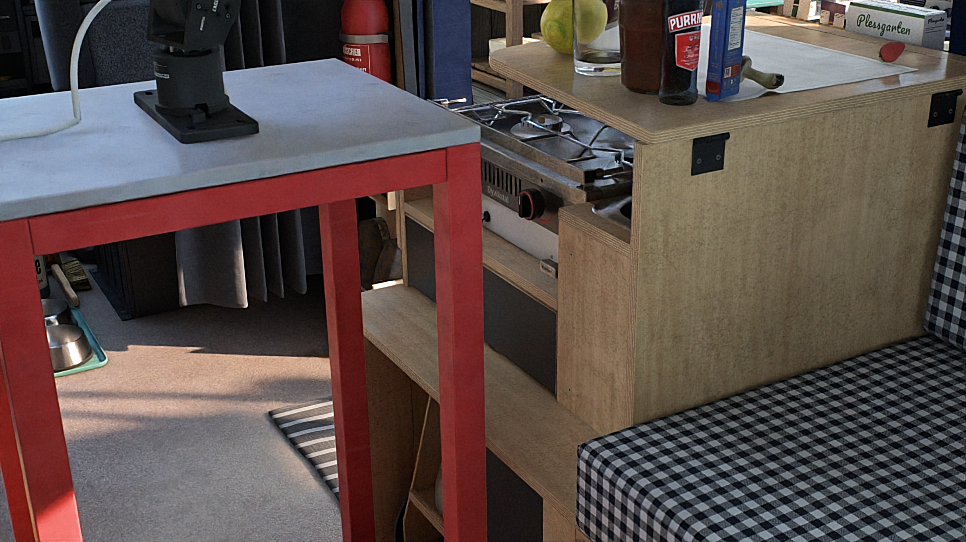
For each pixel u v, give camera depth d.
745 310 1.262
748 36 1.512
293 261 2.971
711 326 1.245
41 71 3.661
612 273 1.320
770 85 1.237
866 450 1.161
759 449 1.165
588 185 1.419
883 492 1.090
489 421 1.449
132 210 0.985
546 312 1.471
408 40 2.640
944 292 1.358
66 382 2.840
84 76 3.290
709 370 1.265
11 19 3.469
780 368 1.321
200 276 2.913
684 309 1.217
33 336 0.978
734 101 1.208
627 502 1.121
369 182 1.085
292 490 2.387
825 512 1.063
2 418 1.325
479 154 1.131
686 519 1.059
